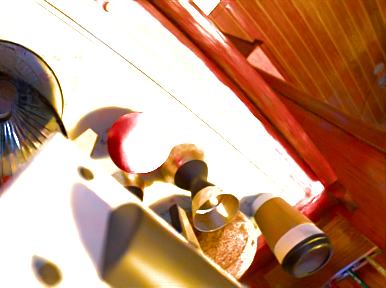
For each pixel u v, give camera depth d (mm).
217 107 293
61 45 236
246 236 280
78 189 87
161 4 214
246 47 856
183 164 294
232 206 262
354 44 1228
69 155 99
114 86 263
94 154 297
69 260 61
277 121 288
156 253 67
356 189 422
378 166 411
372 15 1165
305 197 403
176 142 307
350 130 461
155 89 271
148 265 65
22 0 213
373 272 357
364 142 440
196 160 294
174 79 269
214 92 284
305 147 312
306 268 301
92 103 268
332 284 370
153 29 242
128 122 243
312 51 1211
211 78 275
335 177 353
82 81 256
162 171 316
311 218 438
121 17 233
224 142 318
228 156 330
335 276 365
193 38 240
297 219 313
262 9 1076
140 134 238
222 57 240
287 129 293
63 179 85
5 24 220
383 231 369
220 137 314
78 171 95
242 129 314
